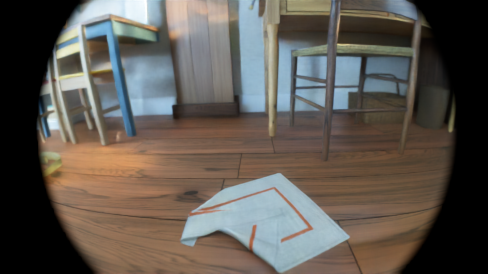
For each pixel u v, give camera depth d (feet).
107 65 4.843
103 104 5.183
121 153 2.845
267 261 1.133
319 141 3.012
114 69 3.110
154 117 4.924
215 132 3.614
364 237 1.278
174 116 4.685
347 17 2.689
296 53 3.057
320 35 4.366
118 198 1.807
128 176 2.209
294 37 4.419
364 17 2.611
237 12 4.286
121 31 3.164
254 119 4.360
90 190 1.915
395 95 4.031
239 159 2.545
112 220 1.514
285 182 2.007
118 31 3.082
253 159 2.529
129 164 2.500
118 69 3.116
